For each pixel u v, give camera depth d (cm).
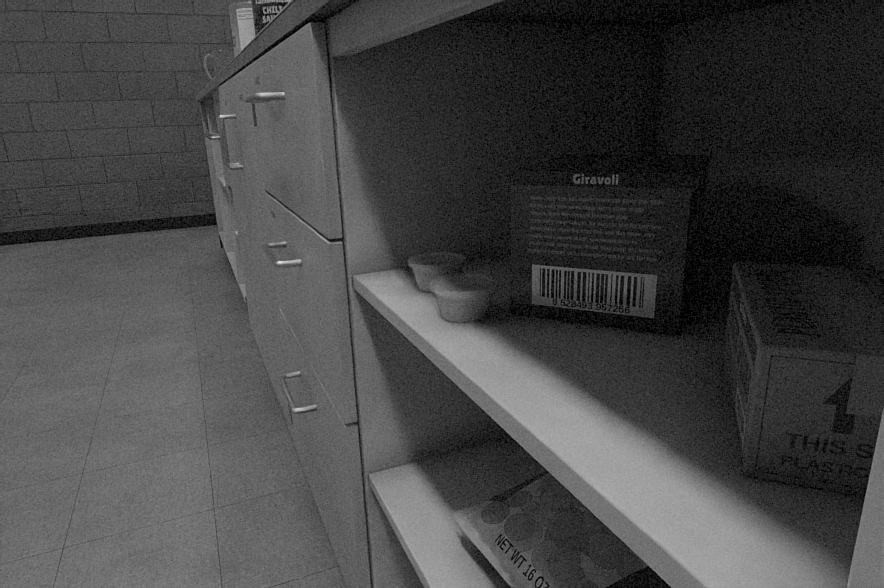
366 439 79.9
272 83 93.8
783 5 65.3
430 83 70.8
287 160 91.2
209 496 144.0
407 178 72.7
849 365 27.9
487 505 65.4
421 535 69.2
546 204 52.4
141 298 305.6
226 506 140.1
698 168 50.3
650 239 49.2
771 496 29.8
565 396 40.7
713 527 27.8
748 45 69.9
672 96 81.6
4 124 432.9
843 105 61.0
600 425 36.9
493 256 79.8
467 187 76.1
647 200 48.5
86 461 160.7
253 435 170.8
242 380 206.7
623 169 50.7
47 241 461.4
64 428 178.4
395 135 70.7
